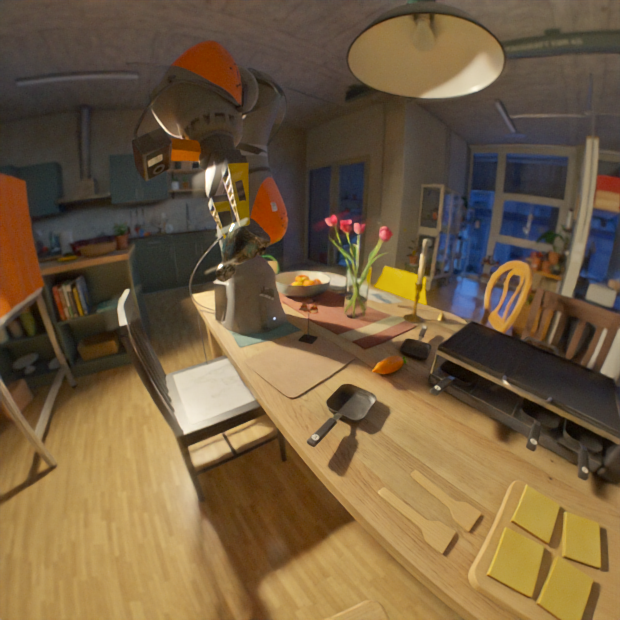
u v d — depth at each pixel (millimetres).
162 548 602
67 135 2174
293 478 992
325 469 355
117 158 2588
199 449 1092
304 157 4769
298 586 552
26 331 1137
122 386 1450
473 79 463
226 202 359
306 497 903
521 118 2413
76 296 1322
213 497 859
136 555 545
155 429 1164
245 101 418
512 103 2123
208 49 242
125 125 2665
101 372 1553
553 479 269
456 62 458
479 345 520
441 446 386
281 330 823
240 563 613
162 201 3481
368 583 557
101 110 2339
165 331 2284
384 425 446
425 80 558
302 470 1036
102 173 2738
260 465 1048
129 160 2705
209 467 816
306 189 5055
